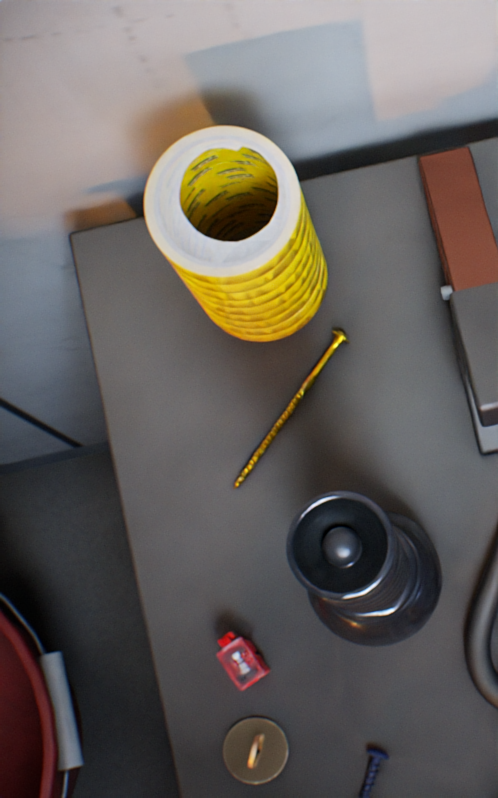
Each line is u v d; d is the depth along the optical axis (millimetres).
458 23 710
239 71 704
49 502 1510
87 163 769
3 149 726
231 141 664
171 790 1463
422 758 747
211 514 766
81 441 1446
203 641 755
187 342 782
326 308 786
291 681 753
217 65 692
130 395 776
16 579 1496
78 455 1510
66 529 1506
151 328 783
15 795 1456
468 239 758
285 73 719
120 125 732
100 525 1507
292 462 772
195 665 753
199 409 776
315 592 535
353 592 535
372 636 720
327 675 753
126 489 768
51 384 1200
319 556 545
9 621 1236
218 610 758
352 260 791
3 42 619
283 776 744
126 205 843
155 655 754
